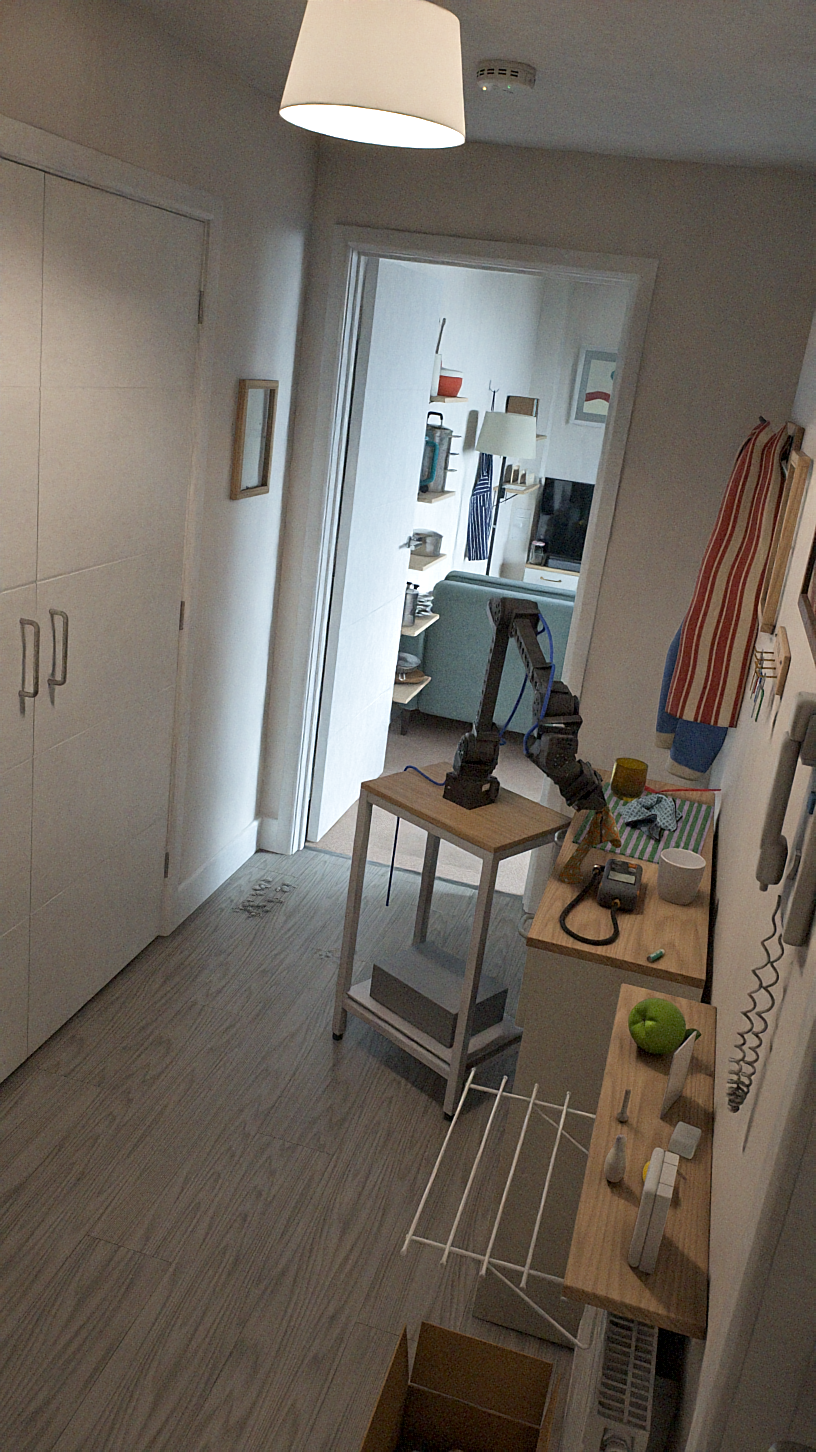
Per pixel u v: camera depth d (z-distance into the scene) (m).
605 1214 1.299
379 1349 2.116
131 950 3.244
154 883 3.305
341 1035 3.027
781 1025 1.089
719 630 2.704
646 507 3.418
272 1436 1.922
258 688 3.804
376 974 2.945
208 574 3.231
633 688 3.581
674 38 2.032
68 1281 2.174
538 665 2.205
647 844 2.389
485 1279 2.183
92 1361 2.016
